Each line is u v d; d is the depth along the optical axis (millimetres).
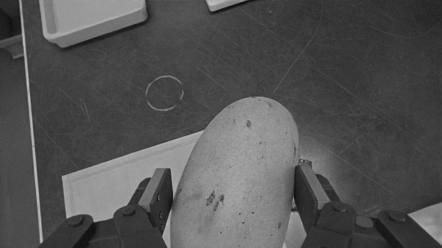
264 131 151
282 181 145
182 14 481
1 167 1247
